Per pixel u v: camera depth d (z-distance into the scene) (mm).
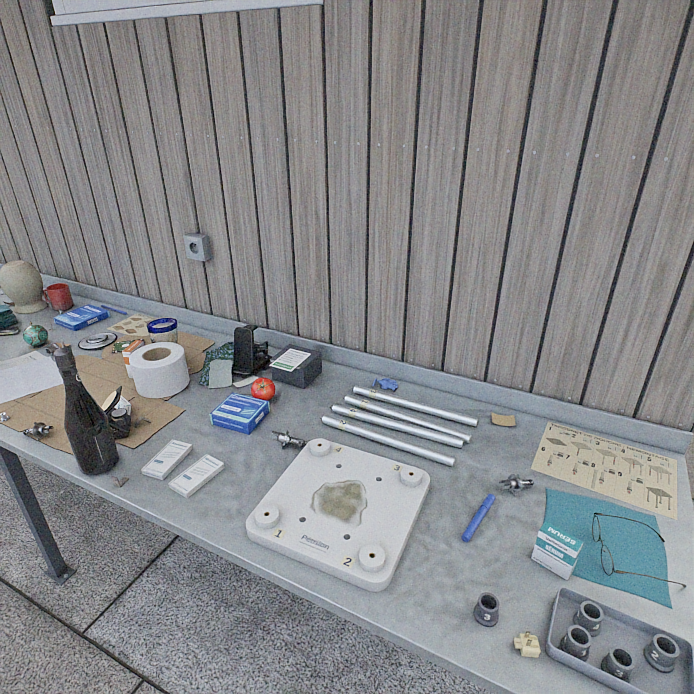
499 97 1042
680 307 1057
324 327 1546
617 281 1094
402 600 850
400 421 1260
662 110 930
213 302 1733
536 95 1010
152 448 1208
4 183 2000
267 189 1418
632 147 973
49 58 1588
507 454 1180
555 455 1174
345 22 1120
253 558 927
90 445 1083
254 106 1321
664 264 1036
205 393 1420
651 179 981
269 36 1217
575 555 846
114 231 1813
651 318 1094
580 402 1264
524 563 914
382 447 1205
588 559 920
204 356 1605
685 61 881
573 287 1142
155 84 1439
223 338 1724
